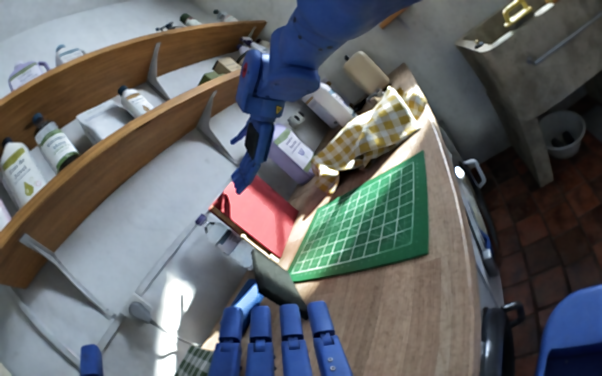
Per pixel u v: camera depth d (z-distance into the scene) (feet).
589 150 1.619
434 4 2.652
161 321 1.520
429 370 0.391
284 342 0.375
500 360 0.632
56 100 1.213
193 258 1.985
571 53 1.011
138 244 1.704
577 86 1.184
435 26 2.918
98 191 1.430
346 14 0.523
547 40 1.153
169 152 2.297
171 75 2.754
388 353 0.527
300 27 0.696
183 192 2.218
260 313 0.446
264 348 0.359
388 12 0.524
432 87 3.687
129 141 1.437
